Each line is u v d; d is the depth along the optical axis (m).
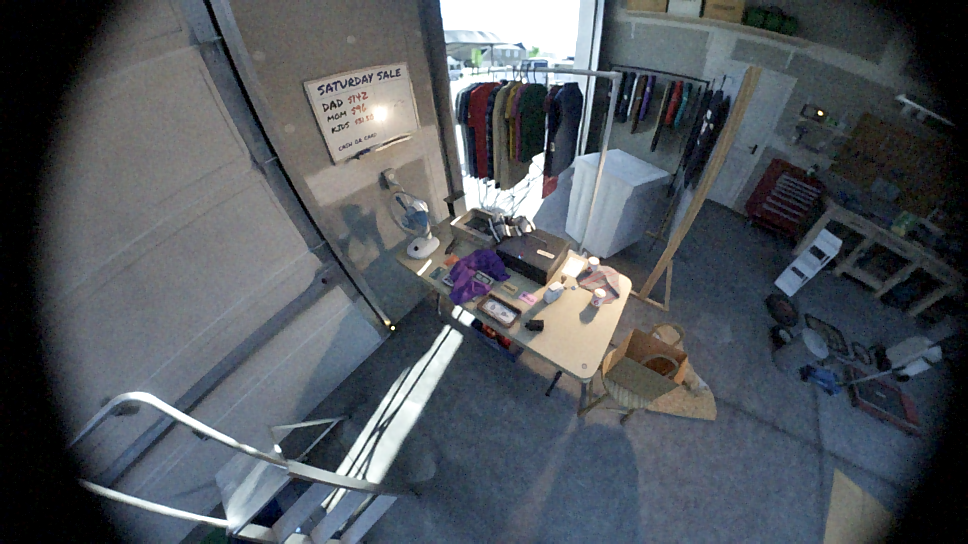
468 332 1.756
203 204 0.537
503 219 1.268
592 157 1.963
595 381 1.447
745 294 1.840
